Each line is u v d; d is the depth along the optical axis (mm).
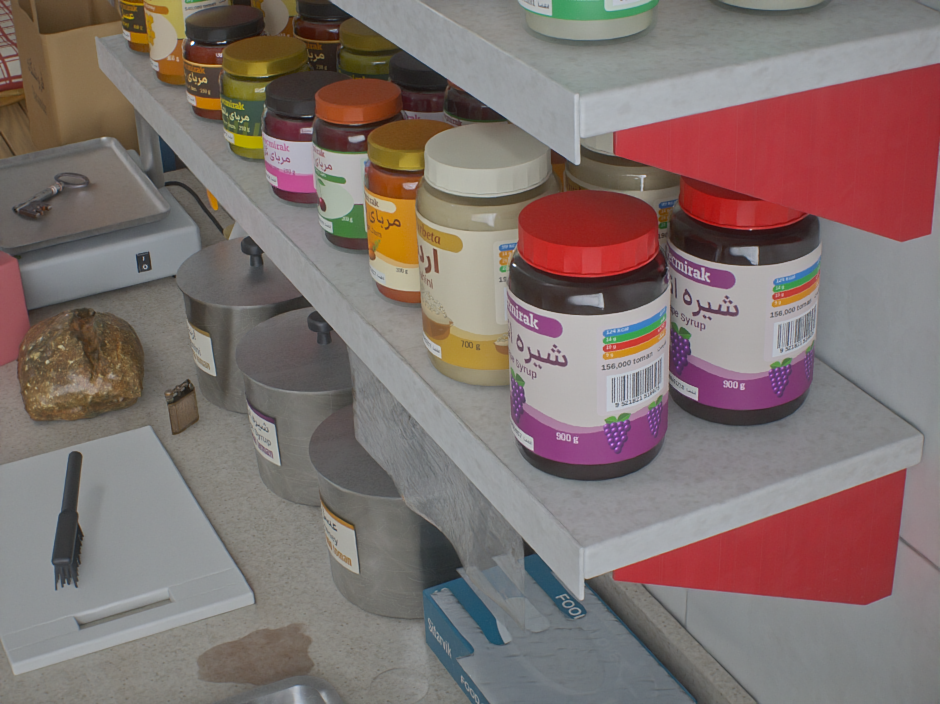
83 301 2059
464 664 1321
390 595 1456
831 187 869
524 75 798
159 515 1606
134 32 1644
